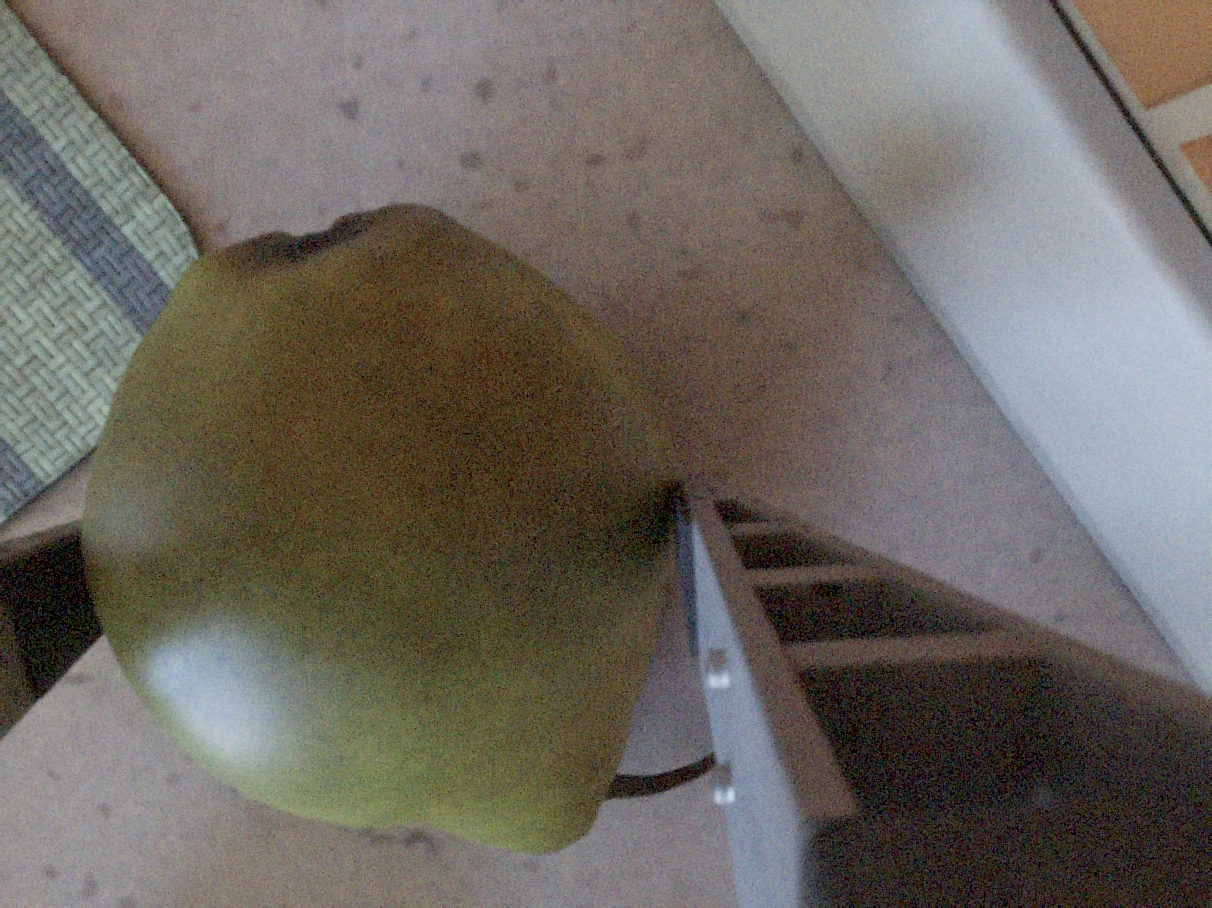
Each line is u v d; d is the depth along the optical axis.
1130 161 0.102
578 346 0.093
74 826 0.149
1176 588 0.130
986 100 0.106
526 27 0.129
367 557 0.080
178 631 0.081
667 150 0.131
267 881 0.149
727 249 0.133
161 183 0.134
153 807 0.148
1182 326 0.105
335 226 0.095
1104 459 0.126
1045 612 0.140
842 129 0.124
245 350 0.081
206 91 0.132
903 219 0.125
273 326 0.082
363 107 0.132
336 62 0.131
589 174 0.132
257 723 0.084
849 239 0.133
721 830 0.146
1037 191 0.109
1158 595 0.134
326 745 0.085
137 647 0.083
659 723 0.144
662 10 0.129
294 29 0.130
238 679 0.081
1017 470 0.137
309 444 0.080
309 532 0.079
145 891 0.150
